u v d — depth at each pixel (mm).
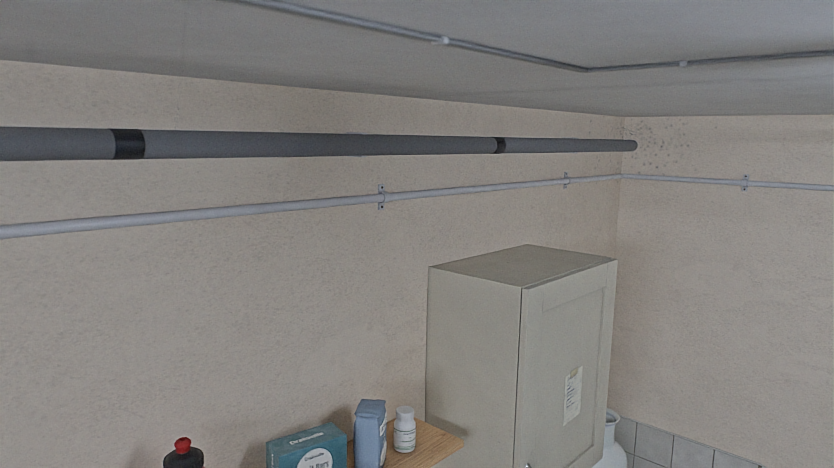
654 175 2272
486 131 1653
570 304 1509
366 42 593
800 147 1948
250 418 1175
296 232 1203
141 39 599
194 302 1054
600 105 1593
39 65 832
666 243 2285
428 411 1588
